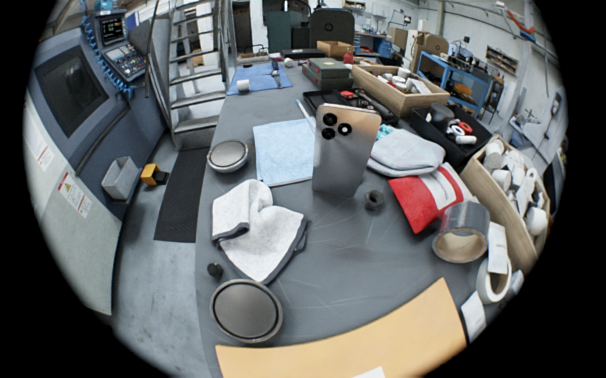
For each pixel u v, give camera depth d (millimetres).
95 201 506
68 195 260
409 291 122
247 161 342
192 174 1353
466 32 3190
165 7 3351
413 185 234
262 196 244
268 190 260
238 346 75
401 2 4787
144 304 349
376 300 125
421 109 419
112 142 826
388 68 711
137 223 858
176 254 758
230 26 2461
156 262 659
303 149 347
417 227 184
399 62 3190
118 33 878
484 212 107
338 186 256
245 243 192
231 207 231
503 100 2218
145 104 1372
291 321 114
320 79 609
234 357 56
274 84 691
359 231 216
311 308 129
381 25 5381
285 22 1471
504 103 2054
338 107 180
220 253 185
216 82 3439
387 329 81
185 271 677
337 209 251
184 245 829
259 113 500
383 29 5495
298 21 1724
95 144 615
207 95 1671
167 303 442
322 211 250
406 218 220
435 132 334
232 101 578
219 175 310
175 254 756
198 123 1645
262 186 266
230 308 109
